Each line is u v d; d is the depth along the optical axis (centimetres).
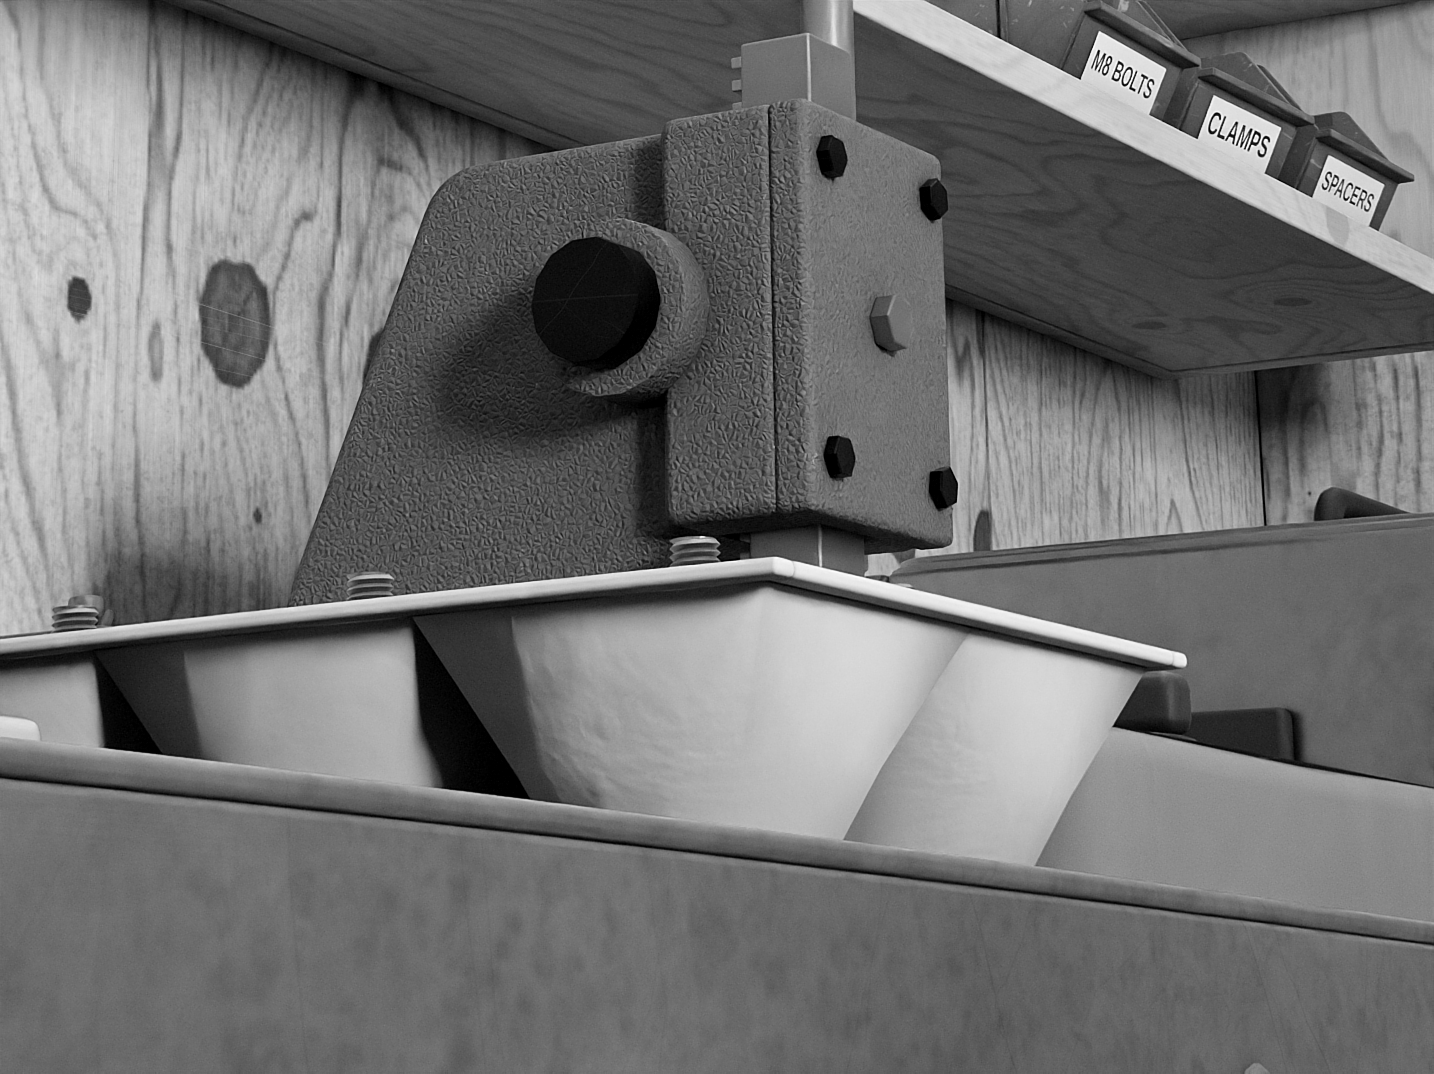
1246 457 214.7
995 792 46.3
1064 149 158.8
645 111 152.4
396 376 107.5
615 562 102.3
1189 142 163.5
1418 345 197.7
